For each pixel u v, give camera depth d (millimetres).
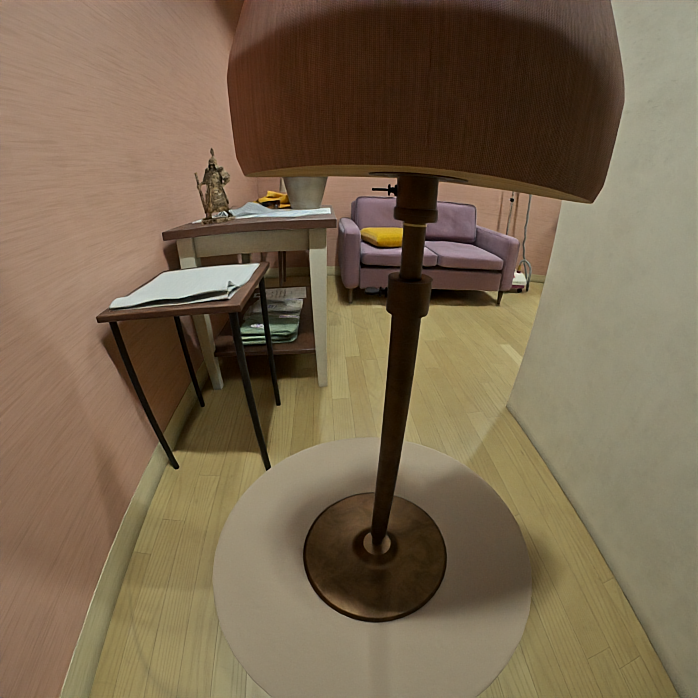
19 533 320
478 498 740
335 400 1342
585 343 822
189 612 554
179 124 941
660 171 463
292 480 786
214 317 1572
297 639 439
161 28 615
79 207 521
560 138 132
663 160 445
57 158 413
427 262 2161
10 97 249
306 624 468
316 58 122
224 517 817
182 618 536
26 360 403
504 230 2920
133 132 667
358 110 138
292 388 1405
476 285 2329
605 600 551
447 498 745
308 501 732
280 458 1044
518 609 476
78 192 506
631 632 454
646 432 585
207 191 969
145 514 770
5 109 249
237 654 398
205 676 428
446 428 1201
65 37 303
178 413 1103
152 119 748
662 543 478
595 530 718
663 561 461
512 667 459
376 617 478
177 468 952
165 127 844
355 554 589
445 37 103
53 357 481
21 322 389
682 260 461
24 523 338
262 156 180
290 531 653
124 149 647
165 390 1015
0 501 298
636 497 590
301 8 106
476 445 1117
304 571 569
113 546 583
